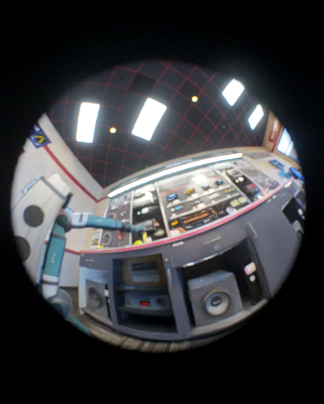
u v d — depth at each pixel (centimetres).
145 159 260.7
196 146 239.4
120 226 47.9
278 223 27.6
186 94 101.4
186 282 73.4
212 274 53.3
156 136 204.5
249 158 168.2
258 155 161.8
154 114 149.6
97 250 68.8
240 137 191.2
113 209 154.8
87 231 187.1
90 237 169.0
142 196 149.4
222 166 136.5
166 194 133.8
